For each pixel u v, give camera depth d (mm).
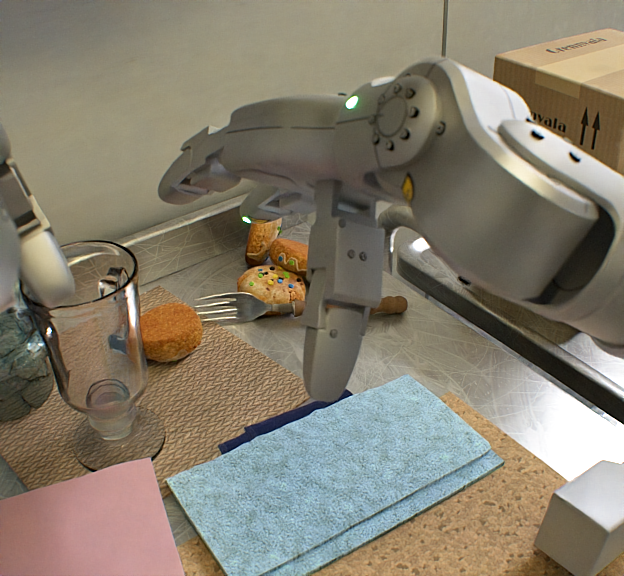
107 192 654
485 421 541
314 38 712
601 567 409
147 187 678
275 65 700
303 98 321
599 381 640
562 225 228
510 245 231
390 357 608
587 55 667
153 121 649
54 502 479
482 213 231
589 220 232
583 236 240
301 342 626
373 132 277
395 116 266
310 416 536
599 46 698
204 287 695
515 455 512
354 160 290
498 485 490
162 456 517
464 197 234
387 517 465
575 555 407
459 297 757
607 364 669
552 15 920
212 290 691
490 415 549
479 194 230
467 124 241
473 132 235
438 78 263
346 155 294
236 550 442
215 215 713
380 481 482
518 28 890
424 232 246
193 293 687
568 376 667
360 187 302
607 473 432
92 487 489
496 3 844
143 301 673
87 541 453
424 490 482
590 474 431
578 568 407
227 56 663
